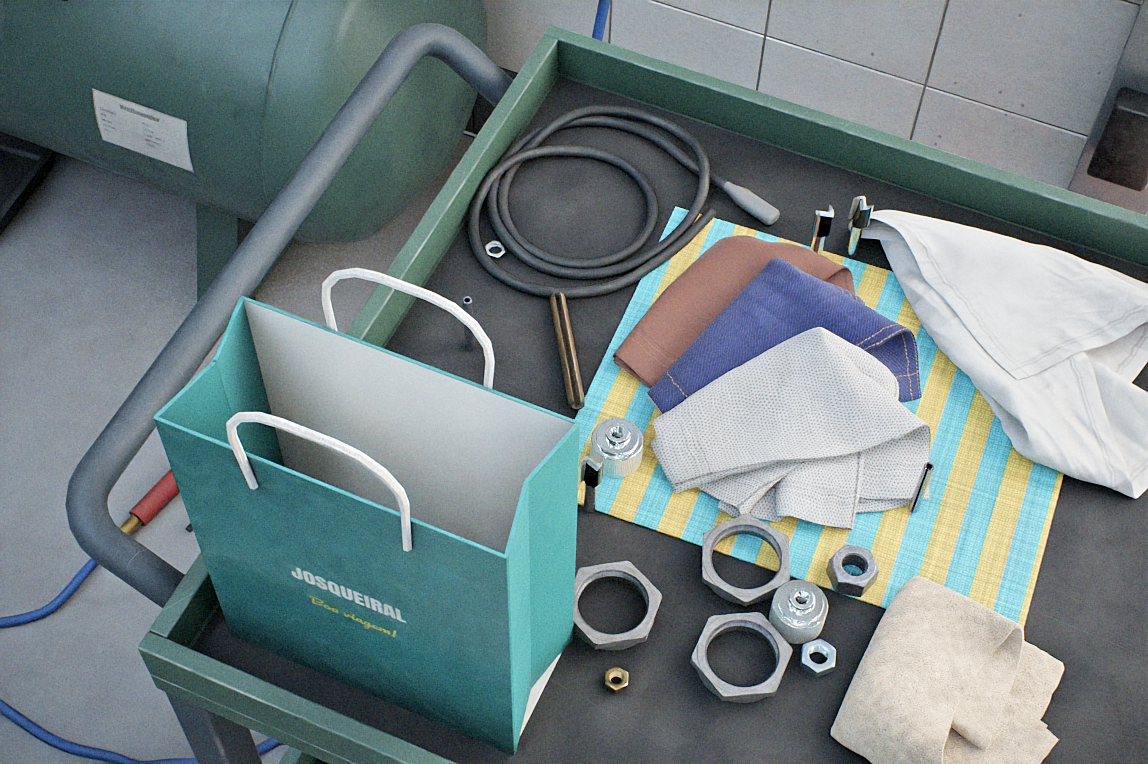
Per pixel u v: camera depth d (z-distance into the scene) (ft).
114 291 7.109
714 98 3.820
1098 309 3.508
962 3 5.945
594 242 3.674
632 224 3.706
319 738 2.936
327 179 3.543
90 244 7.255
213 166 5.979
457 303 3.567
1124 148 5.678
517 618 2.618
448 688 2.853
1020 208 3.693
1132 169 5.736
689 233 3.656
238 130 5.807
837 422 3.312
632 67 3.852
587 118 3.858
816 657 3.106
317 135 5.767
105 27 5.823
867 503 3.287
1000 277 3.553
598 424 3.307
